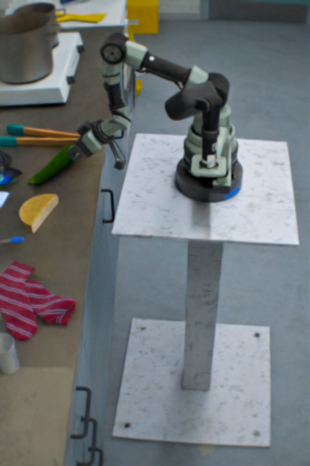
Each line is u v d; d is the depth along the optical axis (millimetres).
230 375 2225
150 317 2469
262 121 3613
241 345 2331
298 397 2149
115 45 1346
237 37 4627
